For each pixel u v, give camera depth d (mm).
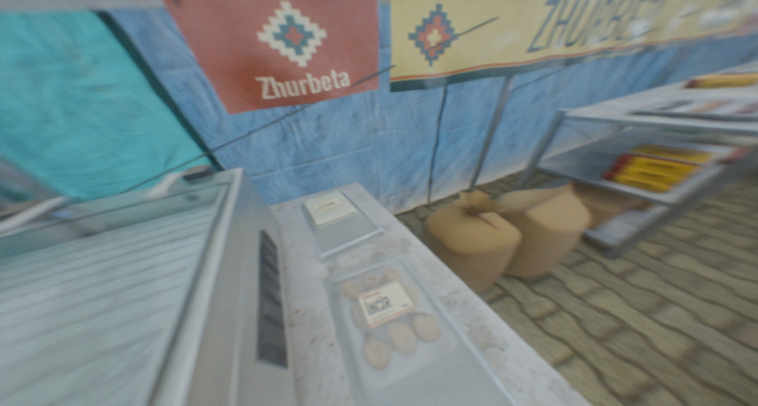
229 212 241
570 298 809
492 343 238
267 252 306
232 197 275
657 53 1460
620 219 1036
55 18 419
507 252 628
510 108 1189
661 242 984
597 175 928
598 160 1050
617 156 1064
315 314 292
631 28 1019
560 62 987
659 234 1026
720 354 621
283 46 522
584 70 1257
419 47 661
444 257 680
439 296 294
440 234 679
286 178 886
